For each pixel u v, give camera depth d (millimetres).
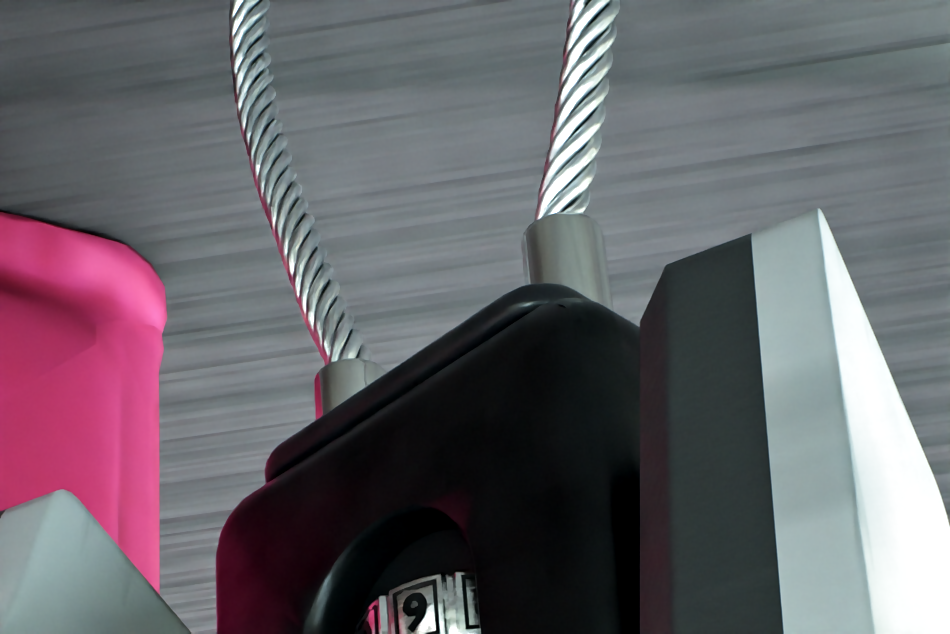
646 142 190
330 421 111
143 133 184
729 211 200
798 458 74
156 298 198
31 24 171
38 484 175
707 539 73
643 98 185
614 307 212
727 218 201
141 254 199
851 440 74
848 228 204
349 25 174
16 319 183
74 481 178
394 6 172
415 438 103
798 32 179
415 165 190
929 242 207
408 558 104
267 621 107
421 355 107
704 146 191
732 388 79
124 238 196
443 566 102
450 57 178
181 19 172
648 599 74
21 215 192
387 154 189
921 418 236
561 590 92
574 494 94
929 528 90
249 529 111
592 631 90
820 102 187
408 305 209
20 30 171
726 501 74
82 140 184
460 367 103
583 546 92
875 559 71
